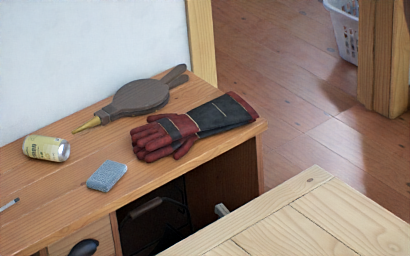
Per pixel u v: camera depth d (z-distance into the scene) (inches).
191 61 124.92
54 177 106.13
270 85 168.45
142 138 106.91
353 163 149.16
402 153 150.28
